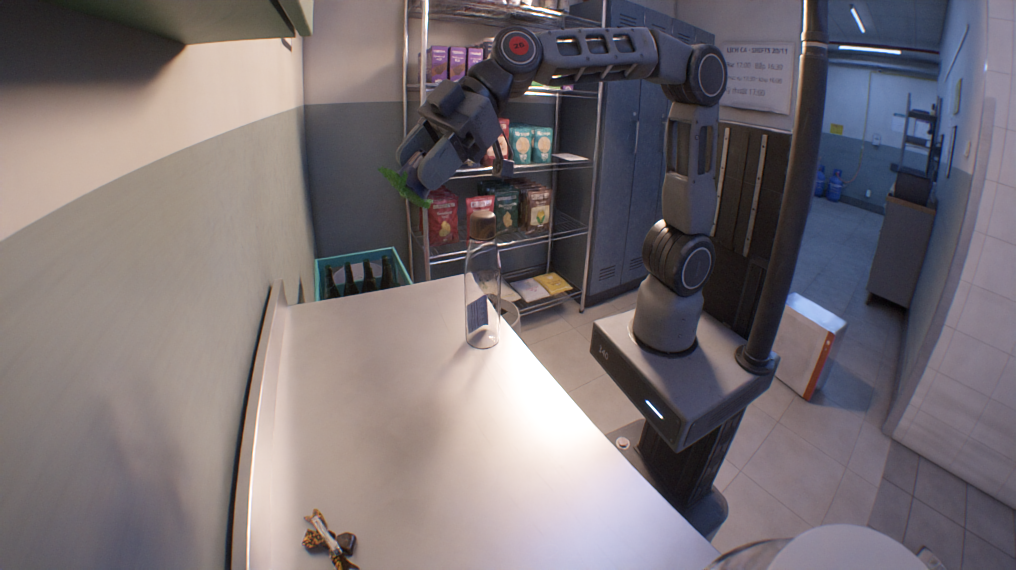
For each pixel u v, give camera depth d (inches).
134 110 6.87
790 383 57.81
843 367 60.14
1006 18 20.19
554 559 10.60
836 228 155.37
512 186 77.60
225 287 14.18
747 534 32.98
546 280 88.03
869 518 27.94
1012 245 22.84
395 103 71.17
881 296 78.49
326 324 23.84
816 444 43.76
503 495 13.35
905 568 2.28
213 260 13.05
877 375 54.78
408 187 15.64
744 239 26.49
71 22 3.66
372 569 9.43
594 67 19.35
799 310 58.17
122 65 6.03
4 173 2.16
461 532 11.53
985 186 27.20
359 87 66.57
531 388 19.96
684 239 23.46
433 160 15.20
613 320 29.24
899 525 24.47
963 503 20.67
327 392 17.80
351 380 19.06
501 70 16.93
